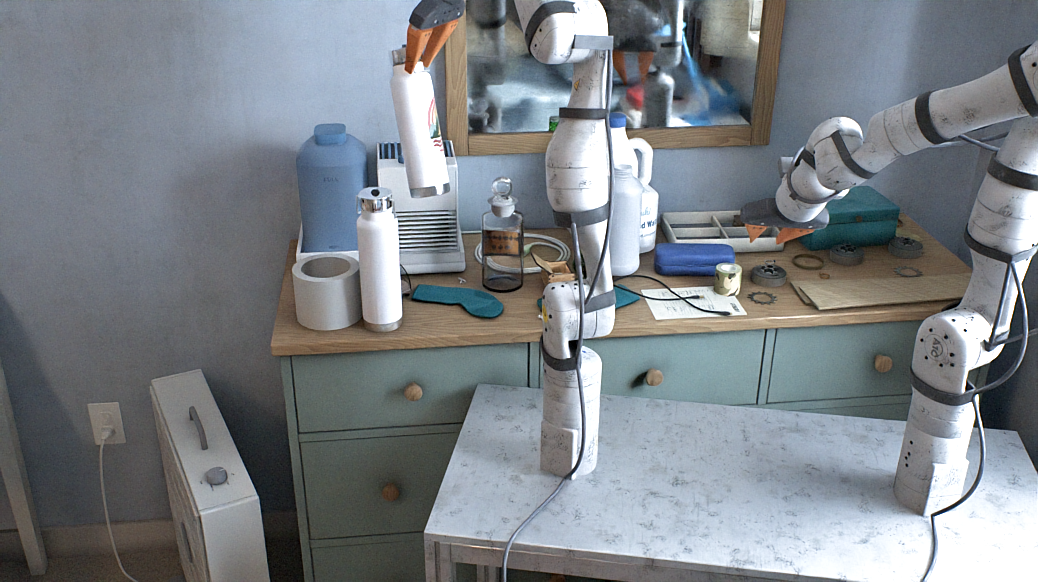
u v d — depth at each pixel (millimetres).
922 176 2414
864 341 2026
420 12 1691
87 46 2061
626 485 1667
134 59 2083
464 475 1689
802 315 1964
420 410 1973
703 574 1515
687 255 2093
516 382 1971
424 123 1803
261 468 2552
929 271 2141
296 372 1904
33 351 2339
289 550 2608
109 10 2035
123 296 2307
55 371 2368
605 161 1533
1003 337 1485
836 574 1484
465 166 2268
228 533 1931
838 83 2287
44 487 2501
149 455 2497
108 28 2050
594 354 1644
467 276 2110
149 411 2444
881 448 1762
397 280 1871
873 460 1731
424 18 1688
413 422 1983
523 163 2281
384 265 1837
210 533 1912
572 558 1541
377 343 1877
